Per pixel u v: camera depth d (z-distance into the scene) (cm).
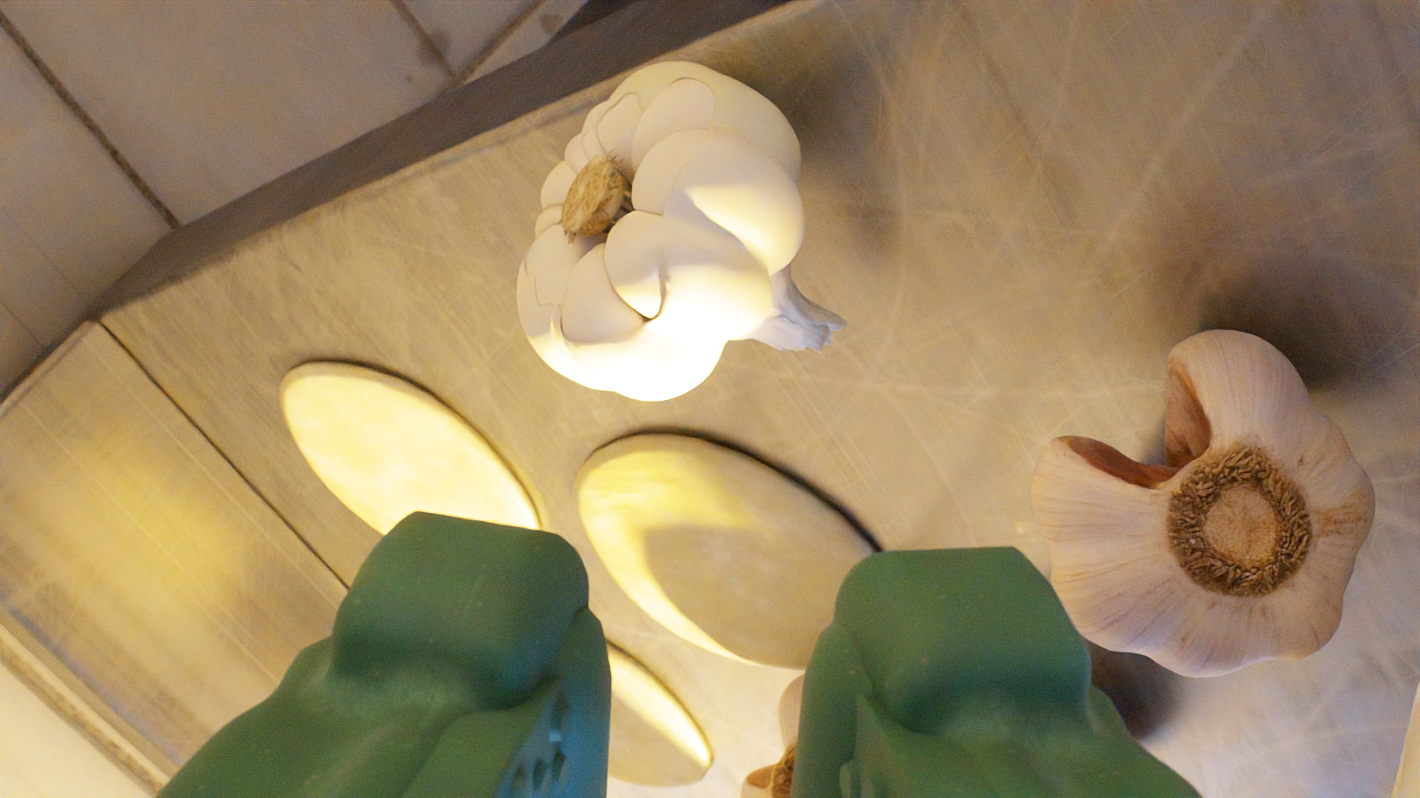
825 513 32.6
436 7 59.8
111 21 48.7
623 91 24.1
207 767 8.2
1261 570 21.3
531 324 24.0
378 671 8.9
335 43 55.8
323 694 9.0
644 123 23.1
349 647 8.9
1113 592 22.2
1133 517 21.9
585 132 24.7
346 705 8.9
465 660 8.8
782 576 34.9
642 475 34.7
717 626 38.2
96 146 47.7
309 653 9.6
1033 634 9.0
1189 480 21.5
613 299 22.4
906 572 9.4
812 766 9.7
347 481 42.6
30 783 43.2
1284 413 21.6
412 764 8.1
